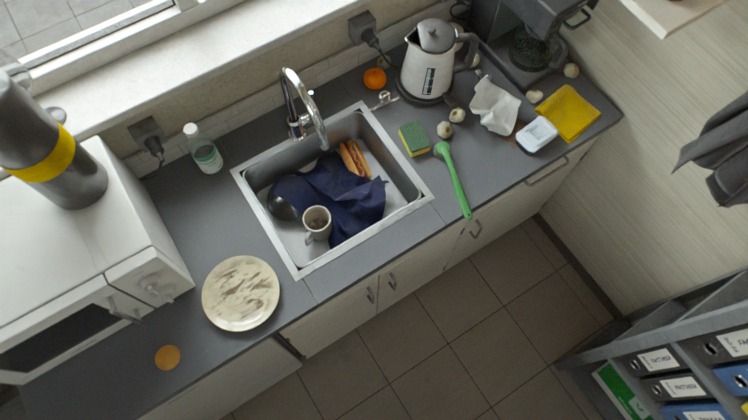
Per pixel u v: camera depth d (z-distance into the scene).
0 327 1.010
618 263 1.967
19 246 1.072
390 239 1.368
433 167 1.452
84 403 1.207
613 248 1.945
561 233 2.223
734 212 1.377
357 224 1.547
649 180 1.594
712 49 1.195
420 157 1.464
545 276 2.260
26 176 0.945
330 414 2.039
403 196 1.581
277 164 1.516
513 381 2.090
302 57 1.432
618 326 2.078
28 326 1.011
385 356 2.125
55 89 1.211
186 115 1.360
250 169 1.454
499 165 1.455
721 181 1.141
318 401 2.057
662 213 1.618
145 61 1.244
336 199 1.523
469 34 1.372
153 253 1.070
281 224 1.547
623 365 1.652
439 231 1.395
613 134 1.628
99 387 1.221
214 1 1.266
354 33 1.417
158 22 1.228
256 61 1.341
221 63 1.243
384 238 1.369
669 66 1.320
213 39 1.271
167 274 1.159
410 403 2.056
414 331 2.165
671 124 1.409
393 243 1.364
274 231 1.375
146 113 1.273
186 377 1.231
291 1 1.319
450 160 1.417
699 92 1.283
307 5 1.314
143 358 1.247
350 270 1.335
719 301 1.349
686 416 1.482
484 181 1.436
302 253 1.512
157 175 1.438
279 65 1.405
